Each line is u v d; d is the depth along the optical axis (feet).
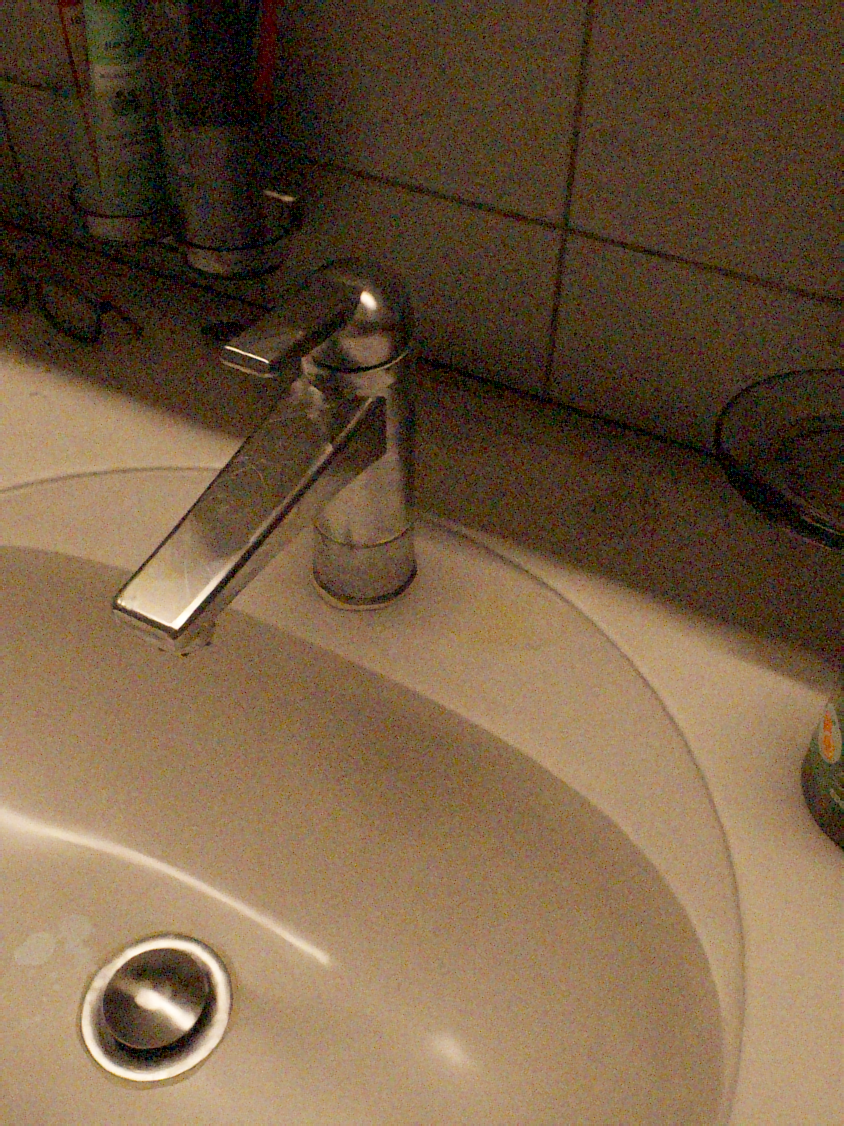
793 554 1.831
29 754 1.980
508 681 1.653
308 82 1.933
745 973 1.316
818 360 1.774
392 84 1.852
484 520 1.882
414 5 1.747
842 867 1.413
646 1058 1.438
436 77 1.804
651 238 1.789
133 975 1.696
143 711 1.963
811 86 1.529
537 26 1.669
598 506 1.910
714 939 1.362
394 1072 1.627
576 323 1.962
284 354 1.281
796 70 1.526
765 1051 1.245
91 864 1.873
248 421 2.074
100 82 1.842
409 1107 1.587
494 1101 1.572
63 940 1.779
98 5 1.736
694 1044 1.329
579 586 1.771
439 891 1.761
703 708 1.596
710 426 1.955
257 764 1.895
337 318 1.359
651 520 1.888
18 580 1.890
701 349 1.869
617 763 1.548
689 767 1.540
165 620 1.268
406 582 1.775
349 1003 1.705
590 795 1.512
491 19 1.698
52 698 1.992
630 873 1.477
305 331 1.313
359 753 1.776
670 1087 1.354
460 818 1.708
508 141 1.810
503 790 1.621
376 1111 1.588
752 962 1.321
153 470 1.984
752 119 1.595
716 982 1.324
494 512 1.897
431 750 1.680
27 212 2.524
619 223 1.801
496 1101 1.572
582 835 1.536
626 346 1.940
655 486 1.953
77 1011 1.696
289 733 1.838
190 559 1.326
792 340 1.776
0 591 1.905
